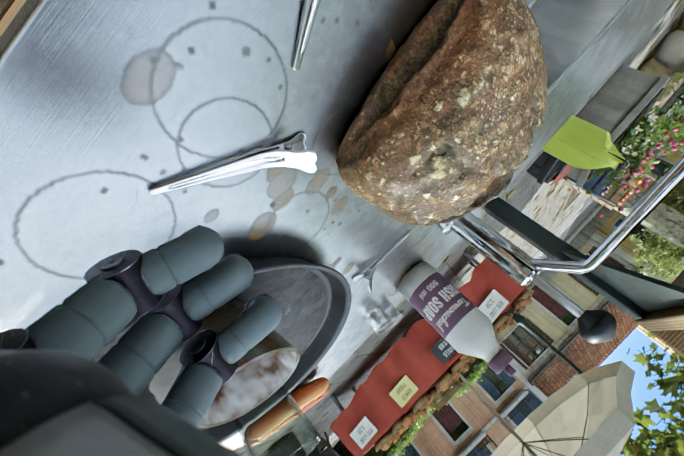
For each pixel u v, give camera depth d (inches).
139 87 5.22
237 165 7.09
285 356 10.06
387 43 7.88
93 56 4.61
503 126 7.55
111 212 6.18
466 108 7.17
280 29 6.07
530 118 7.95
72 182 5.44
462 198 8.70
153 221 6.87
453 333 17.26
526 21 7.03
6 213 5.09
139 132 5.64
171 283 3.54
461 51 6.98
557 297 15.13
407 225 15.31
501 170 8.32
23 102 4.42
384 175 7.94
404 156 7.67
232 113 6.51
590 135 51.45
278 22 5.97
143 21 4.73
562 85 16.88
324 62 7.11
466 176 8.05
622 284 15.48
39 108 4.57
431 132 7.38
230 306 9.47
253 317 4.31
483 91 7.13
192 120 6.09
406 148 7.60
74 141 5.10
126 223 6.51
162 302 3.85
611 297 16.82
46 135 4.82
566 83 17.07
